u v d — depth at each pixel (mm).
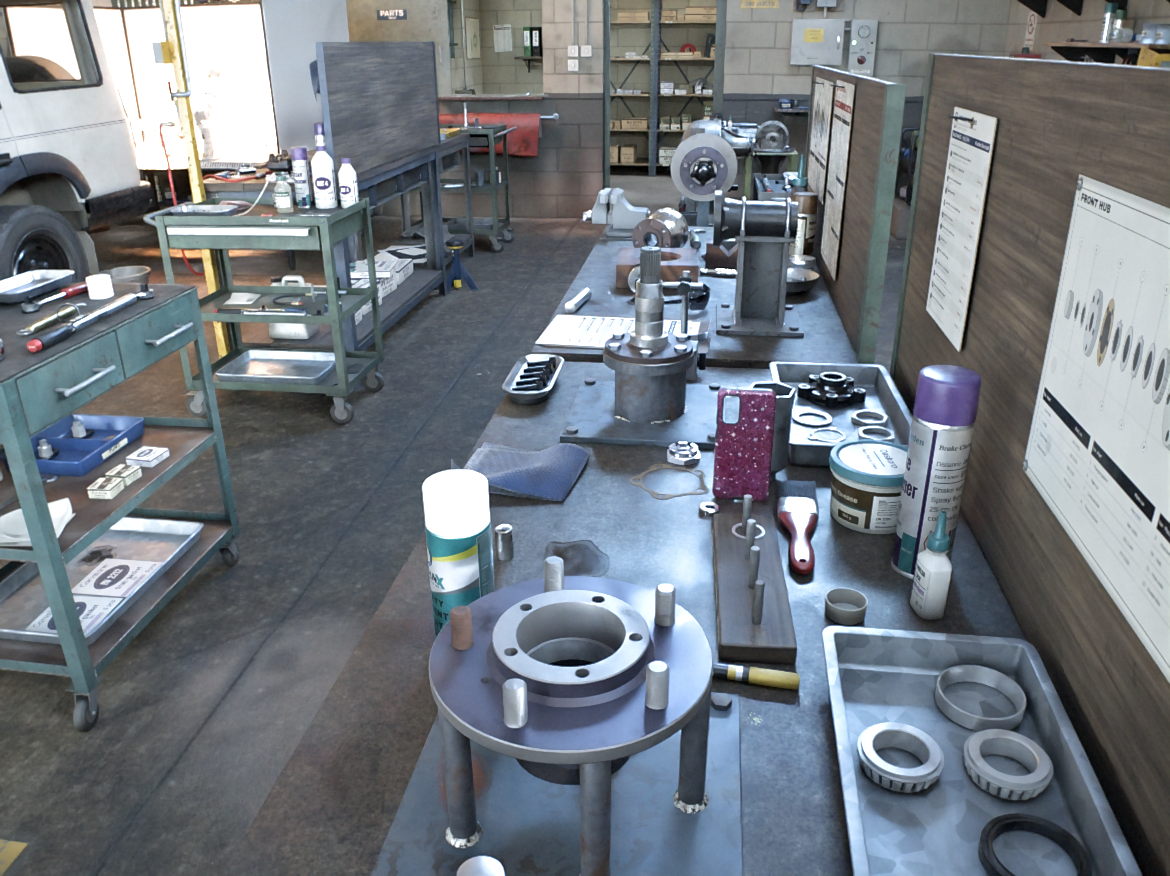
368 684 867
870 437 1370
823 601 992
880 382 1555
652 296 1390
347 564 2735
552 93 7621
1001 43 7027
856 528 1132
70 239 4785
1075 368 827
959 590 1009
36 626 2156
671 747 774
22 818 1816
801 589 1015
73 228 4821
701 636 693
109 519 2079
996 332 1067
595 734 595
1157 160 685
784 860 676
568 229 7544
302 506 3078
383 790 743
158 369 4385
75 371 1932
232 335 4073
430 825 696
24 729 2061
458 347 4661
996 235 1081
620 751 588
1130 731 687
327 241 3401
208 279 4043
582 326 1937
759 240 1843
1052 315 893
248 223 3416
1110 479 744
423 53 4923
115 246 7127
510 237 7037
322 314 3586
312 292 3809
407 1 7448
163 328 2250
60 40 6398
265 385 3681
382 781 752
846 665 883
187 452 2401
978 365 1134
